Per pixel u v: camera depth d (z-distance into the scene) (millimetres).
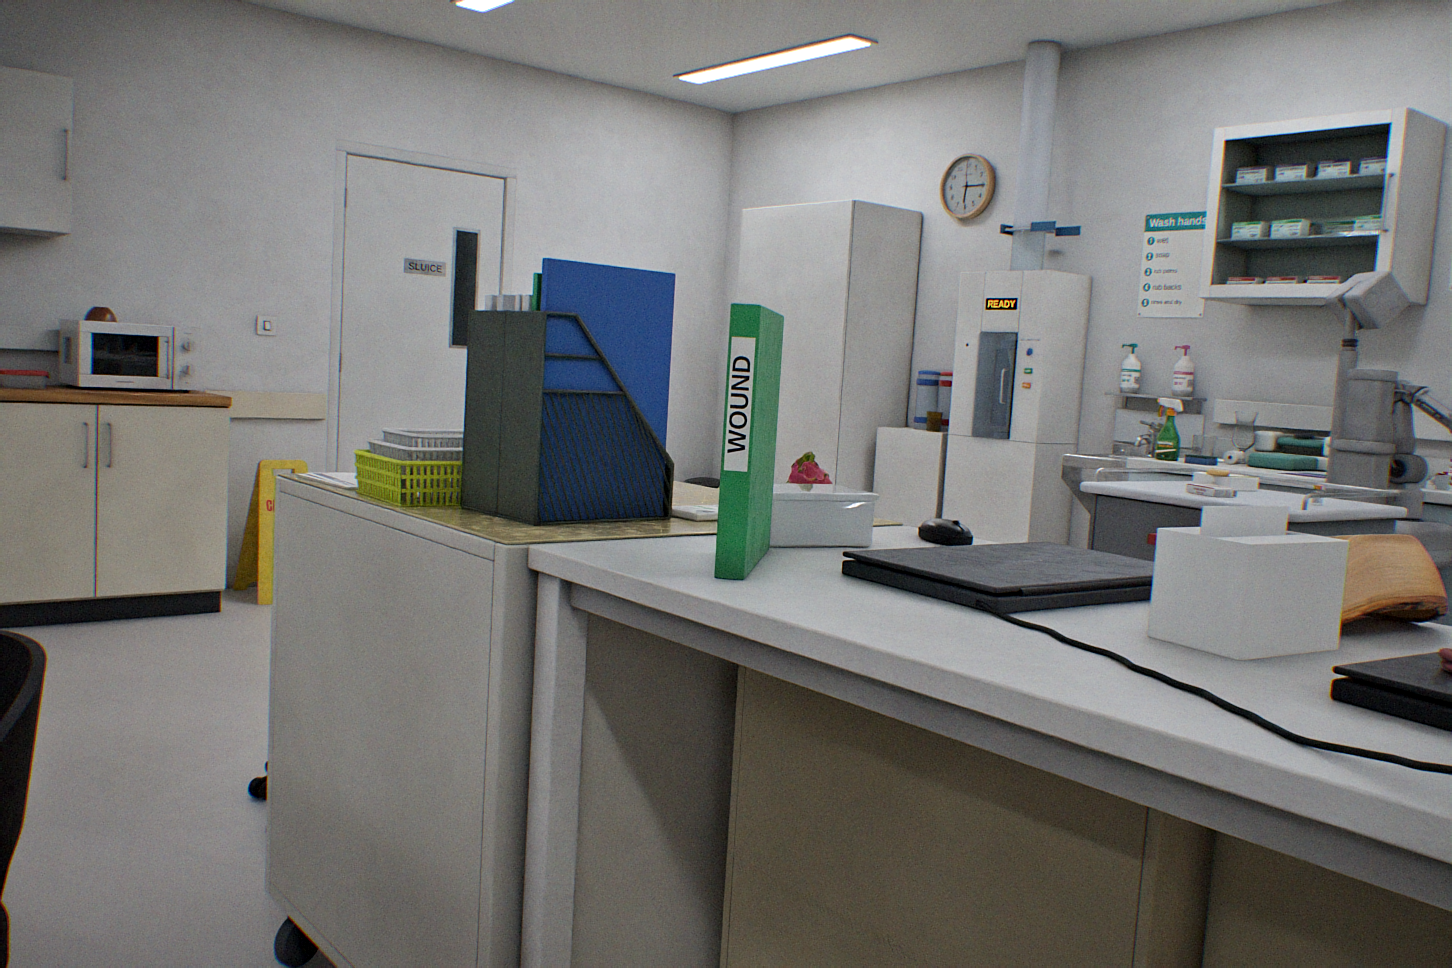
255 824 2936
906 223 6012
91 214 5143
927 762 1501
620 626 1712
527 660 1623
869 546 1781
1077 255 5399
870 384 5980
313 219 5726
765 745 1732
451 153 6117
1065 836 1349
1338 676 1118
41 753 3329
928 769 1500
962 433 5522
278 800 2237
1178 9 4731
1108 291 5282
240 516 5668
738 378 1412
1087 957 1329
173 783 3170
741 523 1425
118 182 5193
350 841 1985
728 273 7244
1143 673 1080
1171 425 4502
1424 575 1320
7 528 4572
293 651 2168
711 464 7373
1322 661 1179
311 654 2103
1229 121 4851
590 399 1801
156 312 5344
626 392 1831
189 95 5329
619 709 1727
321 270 5776
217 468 5024
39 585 4660
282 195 5625
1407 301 3562
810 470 2055
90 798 3033
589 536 1679
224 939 2366
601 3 5129
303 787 2141
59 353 5126
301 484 2130
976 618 1290
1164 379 5084
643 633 1738
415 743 1796
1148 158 5126
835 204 5856
